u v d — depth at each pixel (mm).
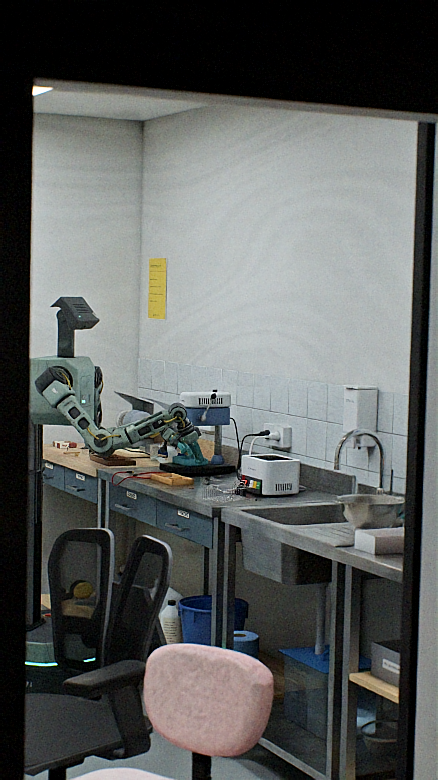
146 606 4236
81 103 6468
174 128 6773
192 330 6619
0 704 2625
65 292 6985
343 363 5431
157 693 3512
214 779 4885
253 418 6082
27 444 2611
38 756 3878
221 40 2726
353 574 4319
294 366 5768
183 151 6686
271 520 5120
